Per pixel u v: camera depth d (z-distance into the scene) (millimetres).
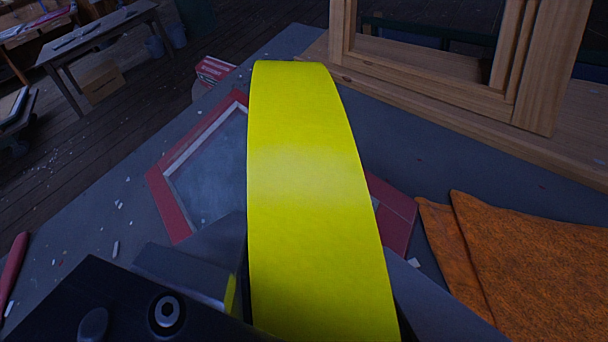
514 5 345
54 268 394
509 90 352
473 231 265
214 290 52
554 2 298
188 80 2062
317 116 74
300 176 64
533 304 214
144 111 1868
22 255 420
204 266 58
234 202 396
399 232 282
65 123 2075
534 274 229
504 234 258
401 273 60
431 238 278
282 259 58
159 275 56
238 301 57
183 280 54
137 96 2094
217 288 52
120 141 1654
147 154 548
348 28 551
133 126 1749
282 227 60
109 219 439
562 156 297
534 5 318
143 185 479
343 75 535
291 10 2665
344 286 51
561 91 306
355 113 472
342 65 570
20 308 359
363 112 468
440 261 261
